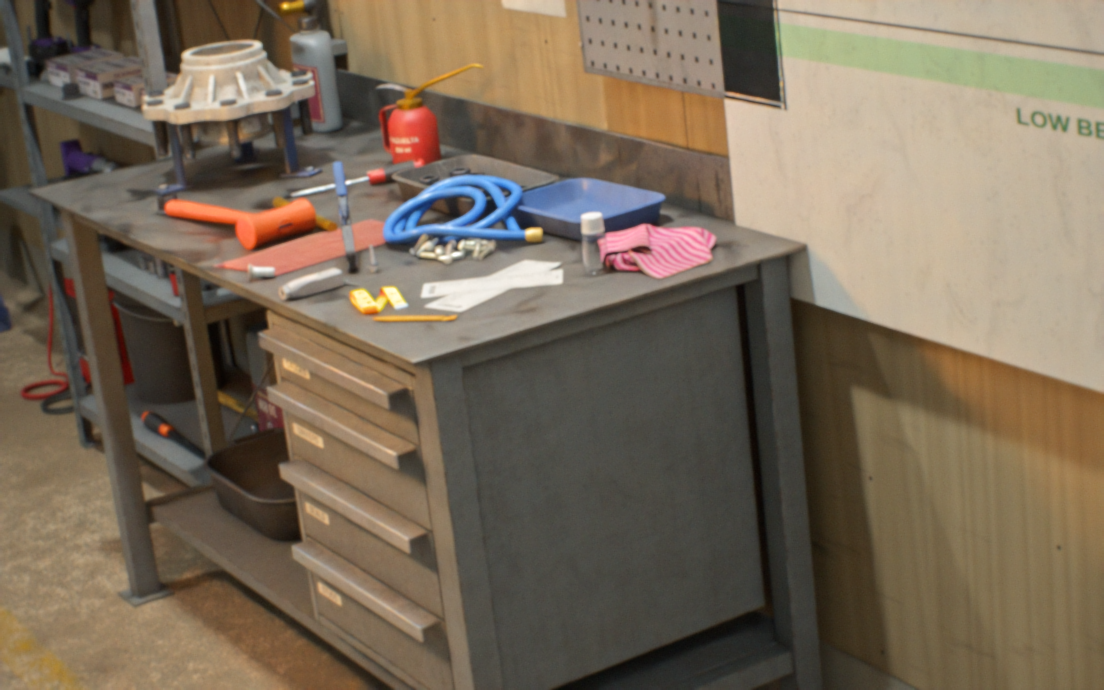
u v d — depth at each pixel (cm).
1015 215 294.4
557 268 338.0
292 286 337.2
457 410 312.8
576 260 341.0
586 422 331.7
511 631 331.8
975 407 317.8
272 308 354.5
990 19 288.9
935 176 306.3
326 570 352.6
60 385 594.2
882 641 351.8
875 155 316.3
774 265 338.0
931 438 328.2
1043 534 312.0
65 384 589.2
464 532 317.4
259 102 407.1
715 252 336.6
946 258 308.7
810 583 354.4
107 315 435.9
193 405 528.9
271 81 414.3
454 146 425.6
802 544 351.9
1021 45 285.2
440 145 427.8
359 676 407.7
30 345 634.4
